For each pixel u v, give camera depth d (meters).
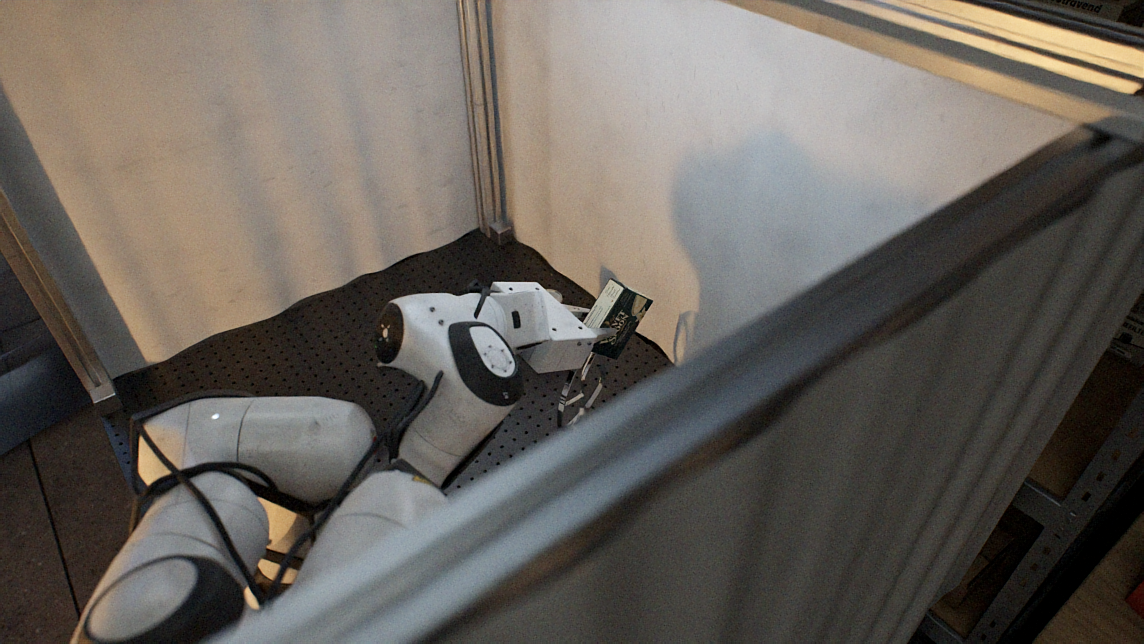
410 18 1.388
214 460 0.748
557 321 0.982
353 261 1.594
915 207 0.878
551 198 1.528
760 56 0.971
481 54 1.471
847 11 0.631
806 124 0.952
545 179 1.525
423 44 1.431
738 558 0.358
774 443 0.312
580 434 0.299
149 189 1.258
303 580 0.561
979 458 0.645
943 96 0.798
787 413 0.311
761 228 1.086
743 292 1.173
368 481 0.648
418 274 1.627
